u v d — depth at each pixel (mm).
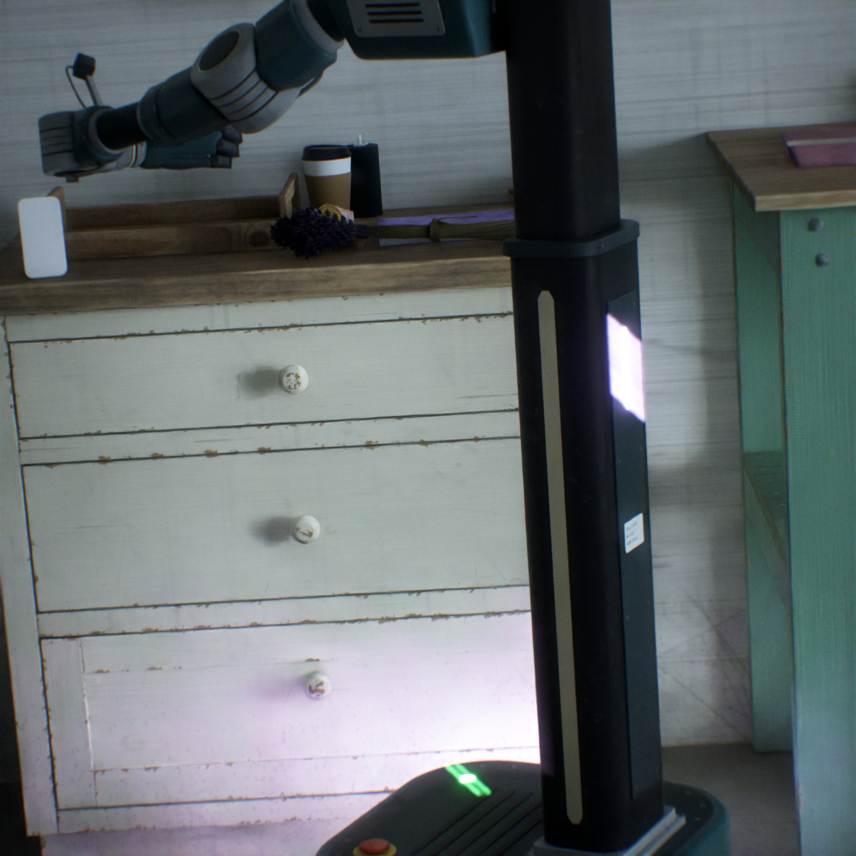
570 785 2697
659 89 3493
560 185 2553
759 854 3316
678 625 3670
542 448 2618
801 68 3482
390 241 3226
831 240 2939
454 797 2930
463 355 3143
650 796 2753
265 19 2830
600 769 2679
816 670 3060
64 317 3144
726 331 3569
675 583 3656
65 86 3513
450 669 3244
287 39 2804
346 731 3267
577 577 2634
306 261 3152
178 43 3495
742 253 3498
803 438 2994
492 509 3187
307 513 3195
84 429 3177
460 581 3210
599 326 2578
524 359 2605
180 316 3140
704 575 3652
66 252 3272
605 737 2671
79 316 3144
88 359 3156
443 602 3218
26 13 3491
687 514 3631
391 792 3281
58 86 3513
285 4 2820
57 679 3254
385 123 3513
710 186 3522
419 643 3231
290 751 3275
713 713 3700
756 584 3607
